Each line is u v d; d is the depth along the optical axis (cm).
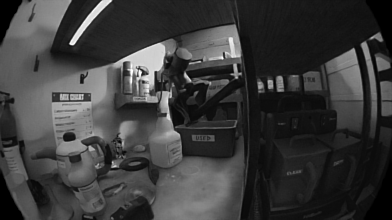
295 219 17.3
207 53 125.3
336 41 16.5
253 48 35.5
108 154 34.6
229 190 30.0
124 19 27.4
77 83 38.9
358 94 26.2
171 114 110.0
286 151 24.3
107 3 17.1
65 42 24.8
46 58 21.8
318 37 19.3
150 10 26.4
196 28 38.9
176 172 43.6
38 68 18.9
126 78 60.2
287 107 105.3
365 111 12.1
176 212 22.5
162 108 66.0
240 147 65.4
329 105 61.4
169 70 43.9
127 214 15.0
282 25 20.1
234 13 28.8
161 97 62.8
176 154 50.4
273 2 13.6
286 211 19.2
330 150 16.6
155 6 25.1
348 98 36.6
